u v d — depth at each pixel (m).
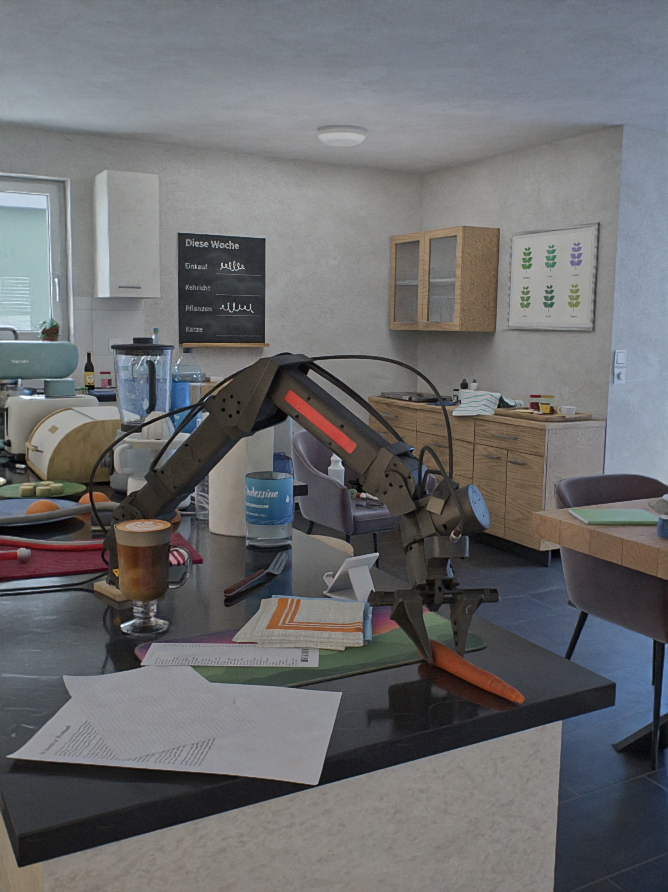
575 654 3.572
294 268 5.969
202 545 1.657
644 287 4.948
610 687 1.044
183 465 1.276
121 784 0.800
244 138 5.231
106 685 1.013
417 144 5.325
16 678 1.032
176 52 3.574
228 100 4.337
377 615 1.269
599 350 4.959
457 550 1.052
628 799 2.481
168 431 1.936
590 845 2.258
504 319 5.664
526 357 5.499
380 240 6.268
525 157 5.412
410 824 0.927
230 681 1.028
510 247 5.547
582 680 1.053
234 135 5.151
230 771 0.819
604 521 2.516
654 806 2.447
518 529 4.960
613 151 4.794
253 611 1.284
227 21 3.195
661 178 4.906
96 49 3.551
